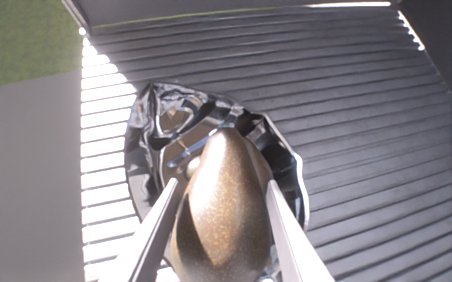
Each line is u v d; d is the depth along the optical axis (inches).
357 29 20.69
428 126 17.44
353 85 18.73
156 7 17.85
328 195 14.67
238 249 3.95
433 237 14.68
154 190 12.98
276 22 19.97
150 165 13.46
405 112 18.27
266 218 4.64
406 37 21.11
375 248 13.69
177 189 4.61
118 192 13.60
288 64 18.28
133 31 18.55
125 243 12.63
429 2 19.08
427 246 13.97
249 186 4.69
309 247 2.93
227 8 19.64
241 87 17.09
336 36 20.30
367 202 14.72
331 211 14.31
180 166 14.21
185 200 4.66
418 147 17.17
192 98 13.08
